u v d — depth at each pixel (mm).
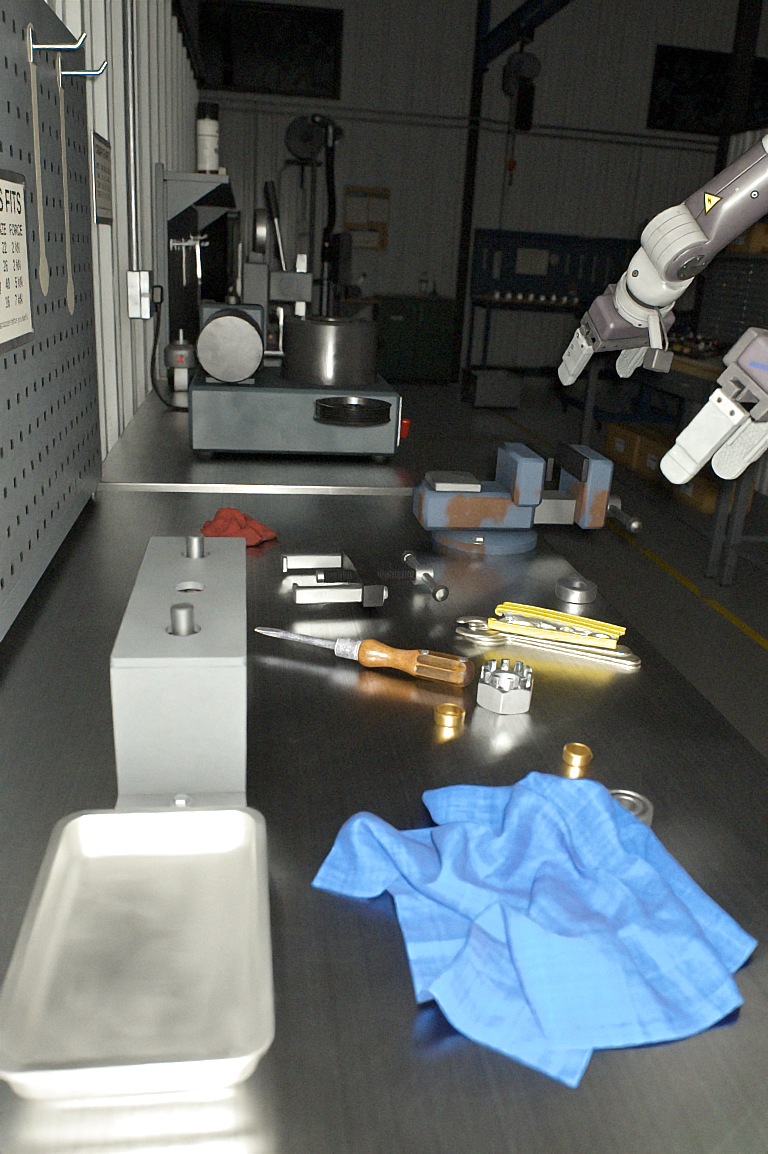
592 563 4080
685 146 9281
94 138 1491
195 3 4553
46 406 995
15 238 839
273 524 1277
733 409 695
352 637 920
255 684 808
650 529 4673
